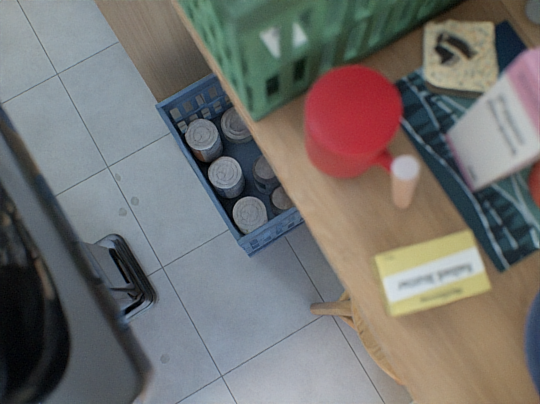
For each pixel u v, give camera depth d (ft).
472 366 1.779
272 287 4.269
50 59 4.690
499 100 1.469
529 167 1.898
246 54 1.424
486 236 1.853
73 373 1.541
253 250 4.070
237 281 4.283
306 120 1.558
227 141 4.268
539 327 1.766
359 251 1.860
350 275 1.845
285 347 4.176
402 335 1.802
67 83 4.643
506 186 1.886
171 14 3.463
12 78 4.661
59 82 4.646
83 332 1.563
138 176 4.468
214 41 1.683
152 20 3.413
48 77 4.657
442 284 1.694
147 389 1.565
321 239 1.871
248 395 4.111
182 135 4.260
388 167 1.612
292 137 1.946
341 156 1.570
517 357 1.781
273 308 4.236
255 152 4.246
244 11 1.204
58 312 1.756
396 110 1.551
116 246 4.164
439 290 1.690
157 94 4.337
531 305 1.758
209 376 4.143
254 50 1.412
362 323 2.767
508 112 1.448
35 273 1.893
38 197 1.647
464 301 1.820
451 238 1.722
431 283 1.695
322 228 1.878
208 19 1.608
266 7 1.235
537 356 1.744
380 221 1.879
